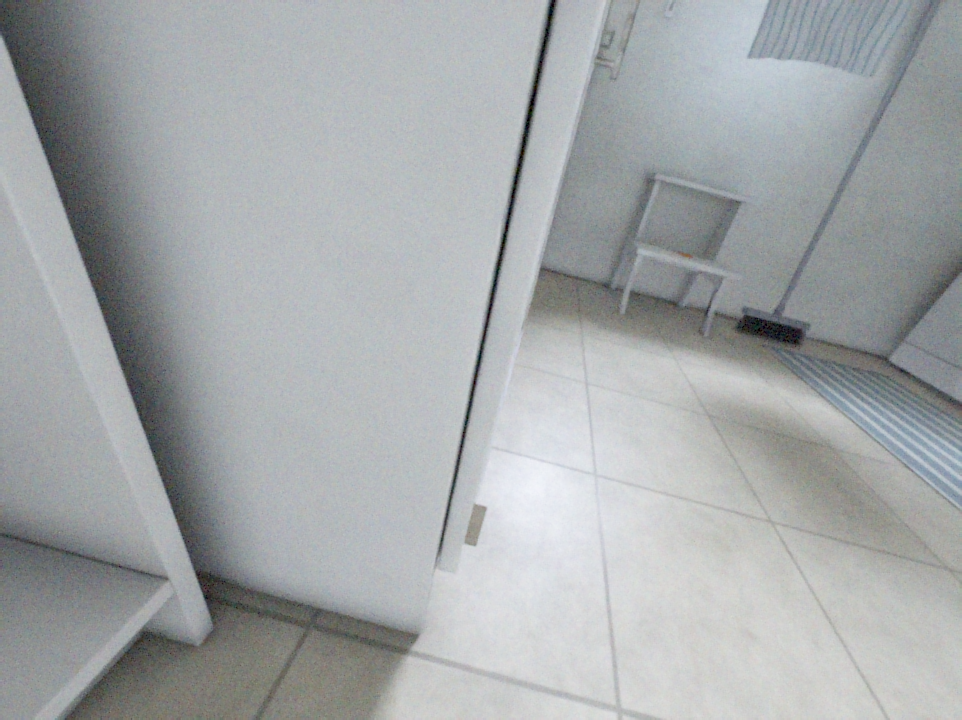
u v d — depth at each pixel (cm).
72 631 22.8
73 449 20.6
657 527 54.2
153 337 22.5
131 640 30.3
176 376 23.8
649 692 35.9
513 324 19.9
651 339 124.7
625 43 47.6
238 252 19.1
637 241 148.4
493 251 17.3
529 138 15.8
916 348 155.5
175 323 21.8
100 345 18.0
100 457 20.6
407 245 17.7
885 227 150.5
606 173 154.8
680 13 128.8
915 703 40.7
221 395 24.1
